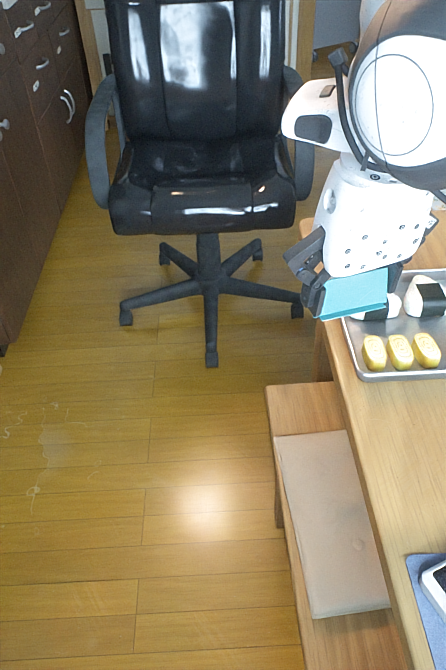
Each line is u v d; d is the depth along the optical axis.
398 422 0.635
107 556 1.245
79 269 2.083
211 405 1.563
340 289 0.563
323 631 0.728
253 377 1.637
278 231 2.229
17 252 1.748
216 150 1.659
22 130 1.854
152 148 1.622
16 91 1.816
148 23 1.516
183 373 1.660
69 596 1.182
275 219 1.398
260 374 1.645
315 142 0.430
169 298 1.819
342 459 0.895
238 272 2.031
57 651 1.103
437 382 0.678
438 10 0.240
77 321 1.858
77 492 1.370
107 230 2.283
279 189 1.386
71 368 1.693
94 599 1.176
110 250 2.171
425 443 0.612
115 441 1.482
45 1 2.183
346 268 0.493
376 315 0.750
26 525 1.309
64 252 2.173
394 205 0.456
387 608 0.747
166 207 1.367
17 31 1.855
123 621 1.140
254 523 1.291
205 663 1.077
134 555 1.244
